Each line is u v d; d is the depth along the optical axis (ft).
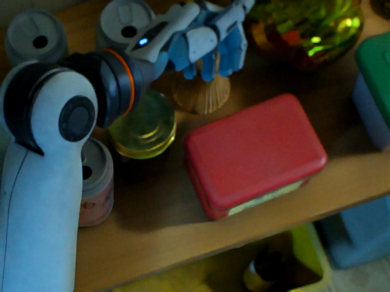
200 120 2.652
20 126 1.781
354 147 2.592
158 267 2.511
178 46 1.975
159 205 2.571
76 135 1.784
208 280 5.209
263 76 2.687
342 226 4.833
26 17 2.351
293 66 2.515
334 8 2.313
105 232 2.554
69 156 1.807
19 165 1.869
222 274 5.215
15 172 1.875
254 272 4.746
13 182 1.875
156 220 2.556
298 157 2.365
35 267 1.926
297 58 2.452
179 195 2.577
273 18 2.353
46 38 2.552
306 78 2.676
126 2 2.355
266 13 2.365
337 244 5.032
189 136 2.406
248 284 5.021
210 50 2.031
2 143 3.760
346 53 2.466
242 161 2.371
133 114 2.309
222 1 2.782
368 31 2.715
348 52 2.696
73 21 2.791
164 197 2.578
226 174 2.362
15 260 1.932
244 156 2.375
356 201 2.542
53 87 1.718
